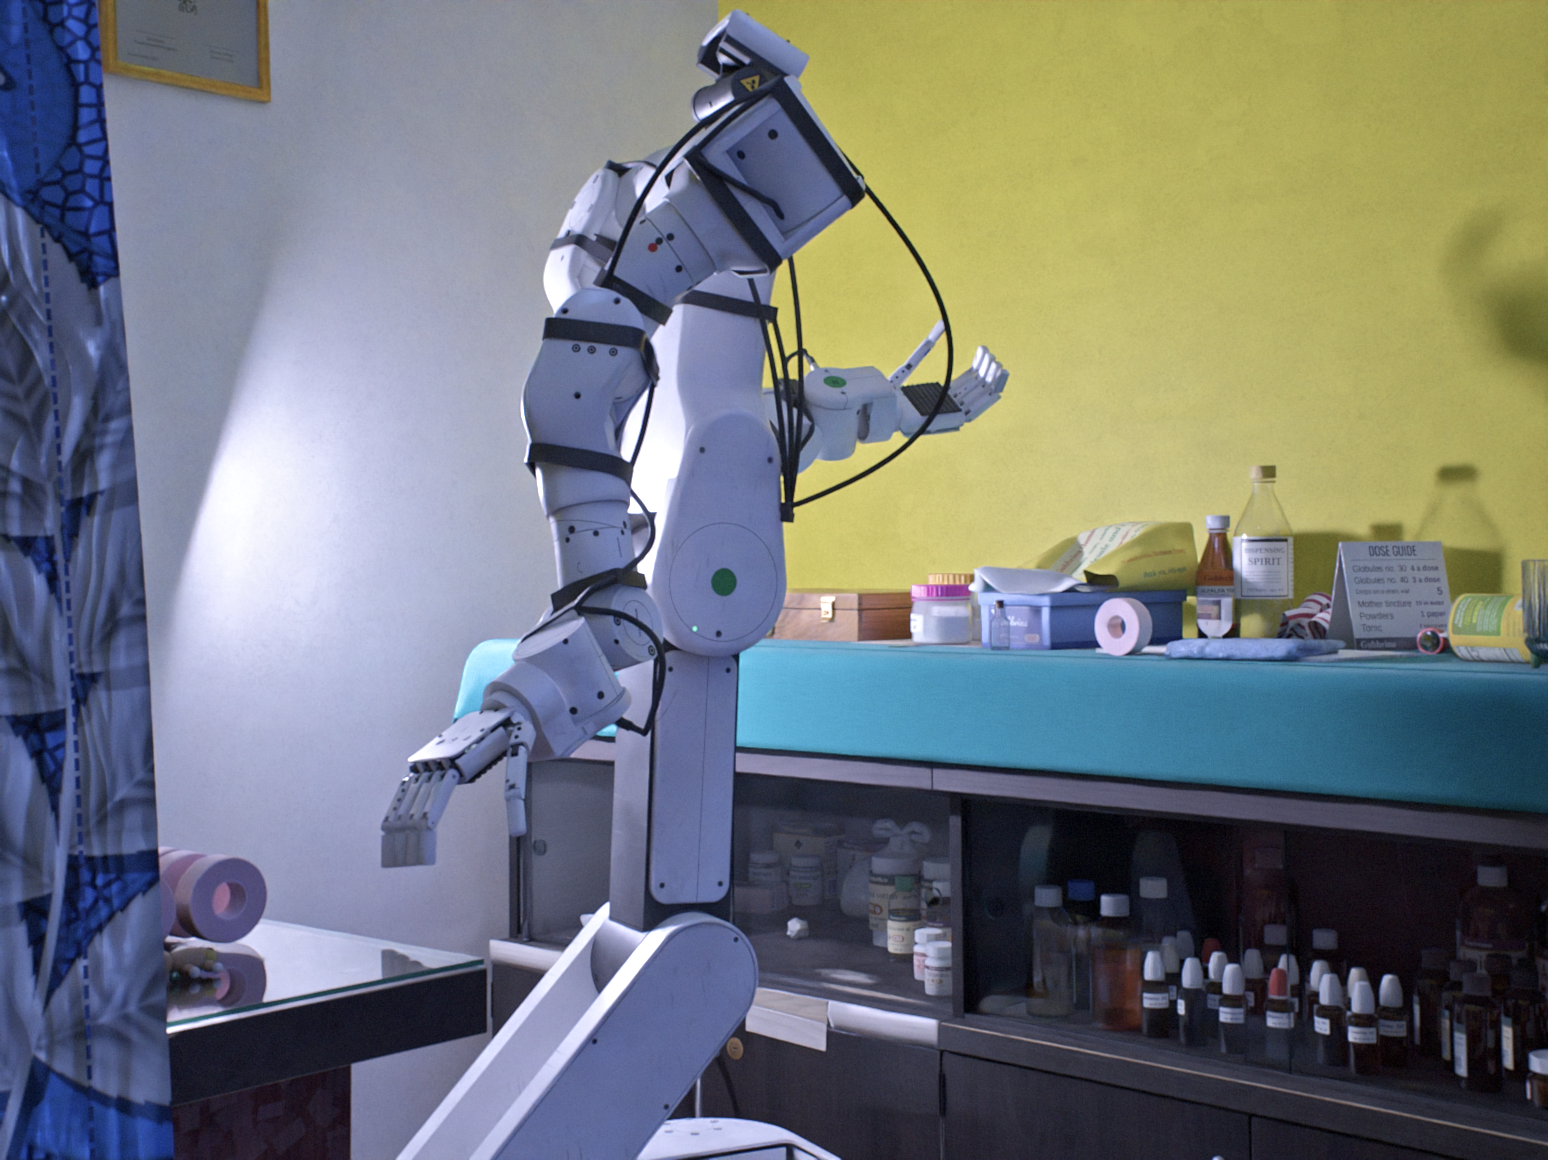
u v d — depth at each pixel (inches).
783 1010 108.22
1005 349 130.92
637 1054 88.15
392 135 127.02
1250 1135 90.51
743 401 91.14
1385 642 106.00
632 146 141.07
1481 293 110.82
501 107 133.02
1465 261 111.36
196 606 117.55
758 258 83.24
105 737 15.14
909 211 135.84
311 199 122.90
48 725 15.02
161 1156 14.26
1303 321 117.45
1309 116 117.12
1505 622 93.40
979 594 111.59
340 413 124.30
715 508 88.90
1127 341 125.01
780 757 107.45
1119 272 125.32
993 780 98.46
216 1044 58.62
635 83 141.27
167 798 116.38
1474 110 111.01
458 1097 91.47
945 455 134.18
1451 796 83.17
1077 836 108.84
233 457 119.18
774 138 83.08
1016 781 97.58
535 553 135.03
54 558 15.46
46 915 14.54
